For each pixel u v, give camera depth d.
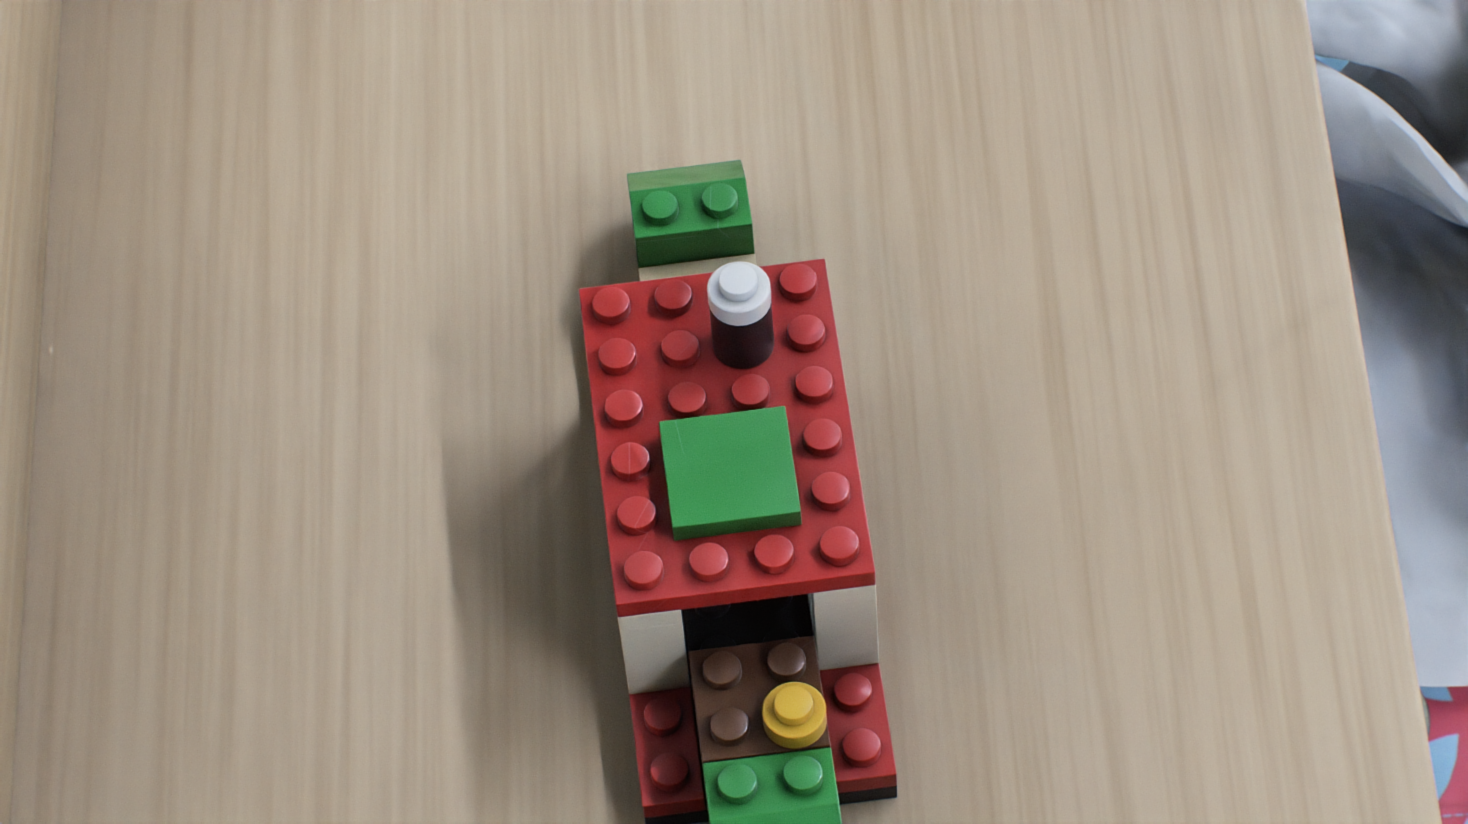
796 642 0.482
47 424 0.524
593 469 0.516
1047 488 0.512
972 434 0.517
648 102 0.550
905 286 0.531
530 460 0.518
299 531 0.513
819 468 0.481
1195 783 0.486
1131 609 0.501
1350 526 0.506
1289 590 0.501
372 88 0.554
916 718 0.493
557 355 0.527
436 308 0.532
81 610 0.508
